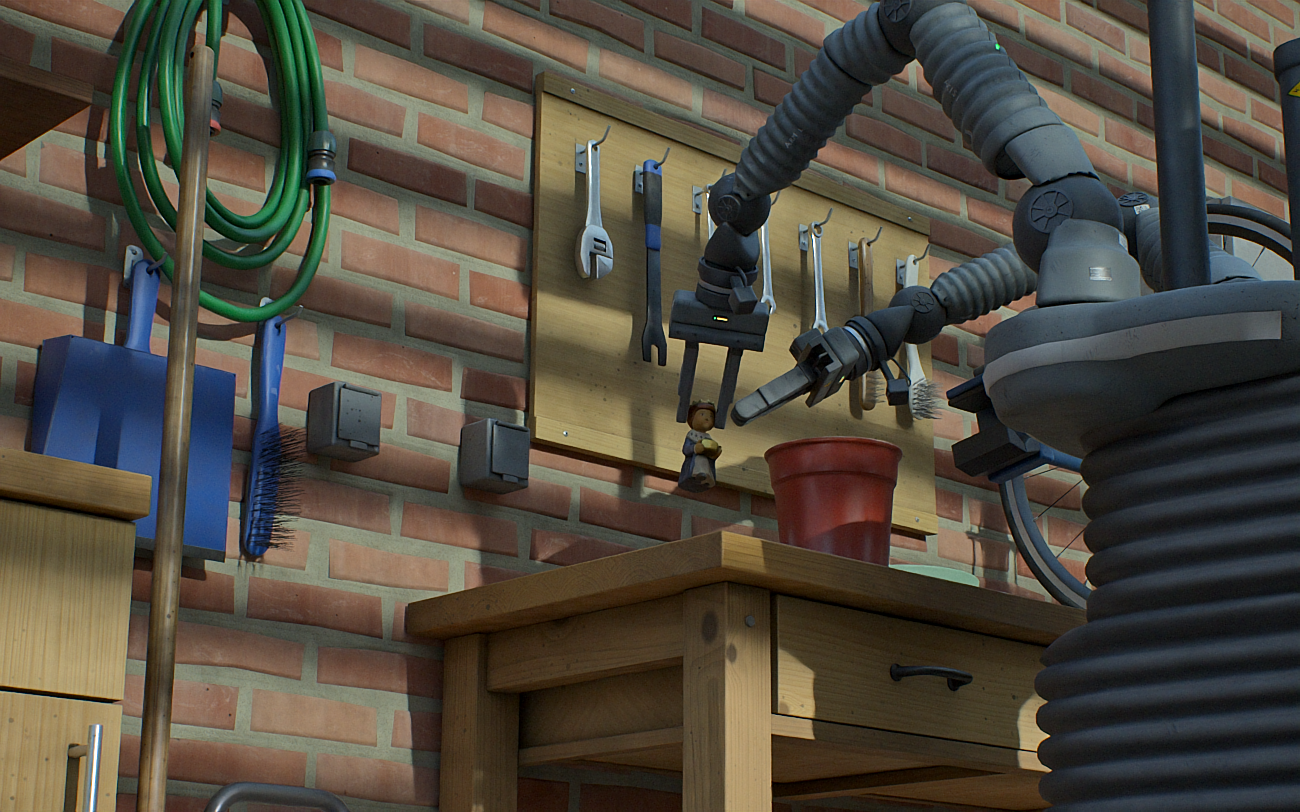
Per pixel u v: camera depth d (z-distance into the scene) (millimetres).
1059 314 2043
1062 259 2080
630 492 2950
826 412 3220
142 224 2425
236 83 2633
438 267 2789
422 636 2648
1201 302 1968
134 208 2421
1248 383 2028
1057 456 2793
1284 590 1979
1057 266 2080
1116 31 4008
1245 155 4245
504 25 2954
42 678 1848
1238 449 2032
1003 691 2598
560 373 2872
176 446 2213
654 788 2875
